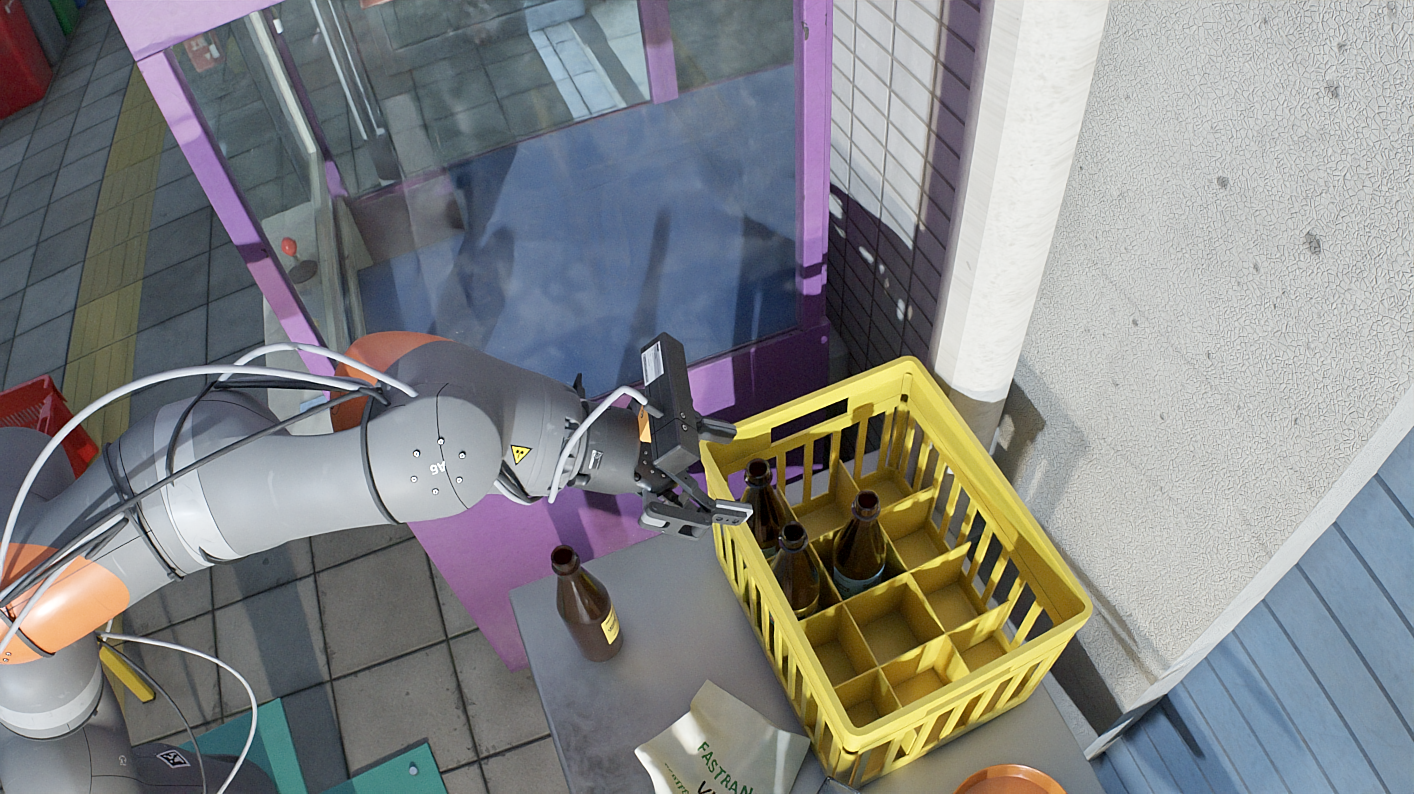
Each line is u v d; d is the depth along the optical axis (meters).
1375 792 0.733
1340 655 0.757
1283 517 0.677
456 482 0.632
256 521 0.618
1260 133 0.570
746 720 1.045
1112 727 1.117
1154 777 1.193
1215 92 0.599
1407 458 0.619
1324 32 0.477
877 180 1.260
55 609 0.558
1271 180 0.577
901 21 1.020
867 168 1.278
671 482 0.762
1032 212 0.788
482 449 0.636
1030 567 0.919
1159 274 0.747
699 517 0.747
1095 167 0.782
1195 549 0.818
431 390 0.621
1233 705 0.965
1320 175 0.529
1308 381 0.606
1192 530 0.814
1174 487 0.825
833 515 1.207
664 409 0.705
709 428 0.828
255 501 0.609
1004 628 1.089
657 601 1.159
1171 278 0.733
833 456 1.128
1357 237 0.515
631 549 1.210
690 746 0.998
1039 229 0.806
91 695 0.744
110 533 0.568
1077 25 0.630
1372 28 0.437
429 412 0.612
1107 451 0.927
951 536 1.176
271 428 0.590
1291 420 0.637
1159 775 1.179
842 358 1.629
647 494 0.748
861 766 0.893
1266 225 0.599
